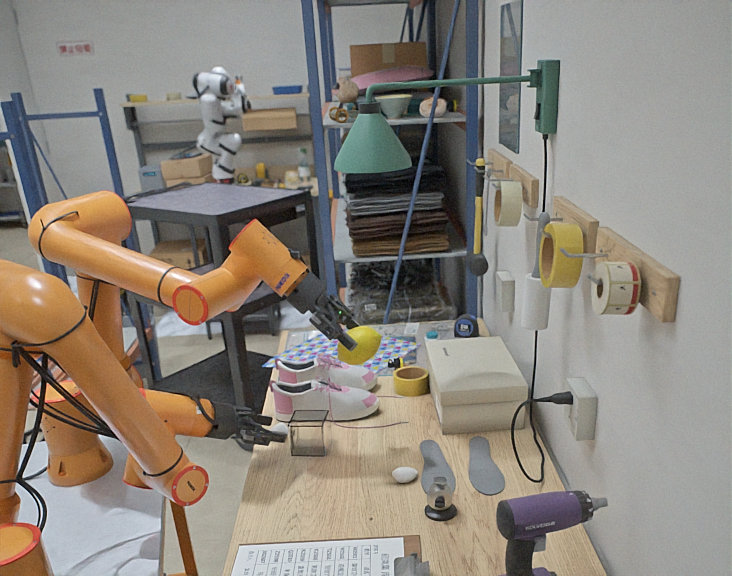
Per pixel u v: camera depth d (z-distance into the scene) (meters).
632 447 1.087
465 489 1.433
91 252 1.396
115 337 1.696
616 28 1.040
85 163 5.056
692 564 0.901
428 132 2.179
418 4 3.723
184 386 3.419
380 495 1.427
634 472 1.085
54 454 1.665
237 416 1.511
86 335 1.110
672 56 0.864
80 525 1.532
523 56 1.616
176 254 4.847
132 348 3.481
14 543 1.129
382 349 2.107
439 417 1.669
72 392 1.640
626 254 1.010
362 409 1.714
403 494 1.427
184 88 4.884
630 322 1.061
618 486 1.162
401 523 1.340
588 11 1.157
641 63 0.958
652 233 0.958
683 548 0.925
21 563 1.101
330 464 1.544
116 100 4.892
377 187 2.279
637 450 1.066
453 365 1.711
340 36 4.800
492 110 2.025
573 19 1.237
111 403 1.176
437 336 2.170
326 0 3.582
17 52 4.634
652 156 0.942
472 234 2.304
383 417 1.729
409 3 4.068
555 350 1.504
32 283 1.086
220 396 3.301
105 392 1.161
